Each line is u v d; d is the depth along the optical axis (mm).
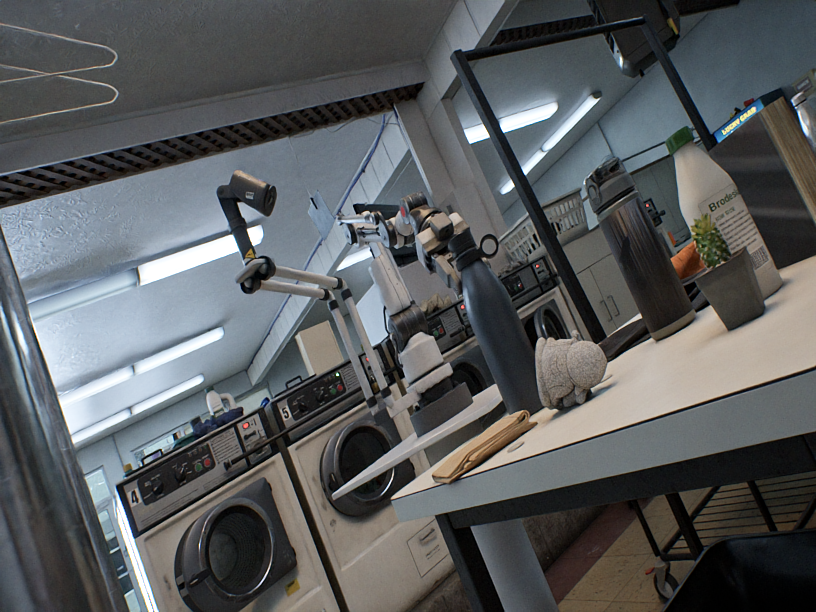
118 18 2670
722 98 8079
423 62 4519
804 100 1869
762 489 2344
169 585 2210
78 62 2760
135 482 2251
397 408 1222
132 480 2243
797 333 458
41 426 145
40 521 135
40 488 138
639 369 718
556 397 749
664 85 8690
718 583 1115
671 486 549
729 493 2479
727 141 794
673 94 8617
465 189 4360
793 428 388
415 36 4193
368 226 1332
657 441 482
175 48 3021
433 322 3148
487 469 699
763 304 611
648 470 566
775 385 390
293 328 8632
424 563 2709
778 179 744
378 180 5502
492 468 688
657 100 8840
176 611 2195
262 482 2443
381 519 2687
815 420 376
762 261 668
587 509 3100
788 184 733
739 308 603
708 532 2280
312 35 3543
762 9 7403
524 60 5900
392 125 5076
